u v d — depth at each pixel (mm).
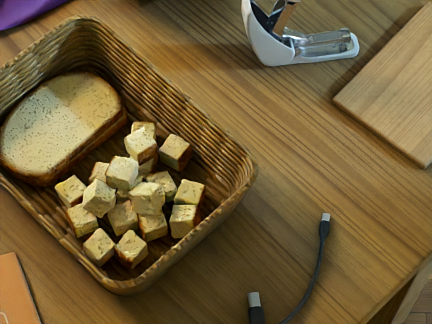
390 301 1645
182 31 1178
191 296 1036
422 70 1151
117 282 961
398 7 1200
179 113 1073
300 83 1150
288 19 1188
